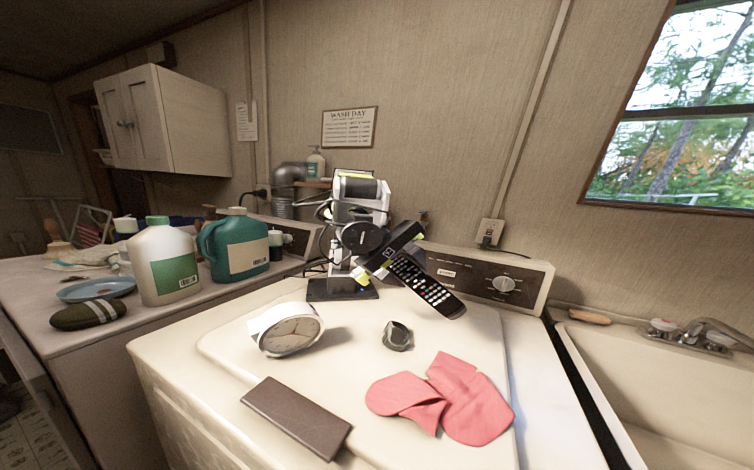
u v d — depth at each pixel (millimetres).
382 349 387
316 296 539
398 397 288
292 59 946
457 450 243
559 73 605
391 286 646
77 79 1871
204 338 380
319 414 265
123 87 1042
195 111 1078
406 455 234
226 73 1129
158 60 1259
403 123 816
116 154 1259
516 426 289
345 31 821
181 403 330
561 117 626
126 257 577
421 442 248
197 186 1506
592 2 547
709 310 598
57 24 1258
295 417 260
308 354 363
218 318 462
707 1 514
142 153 1126
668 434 588
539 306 572
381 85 815
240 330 407
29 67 1858
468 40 672
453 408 284
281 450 243
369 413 275
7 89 1958
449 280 663
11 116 2003
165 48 1219
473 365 365
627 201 654
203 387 308
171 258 477
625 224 626
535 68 623
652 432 601
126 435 475
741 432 530
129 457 492
